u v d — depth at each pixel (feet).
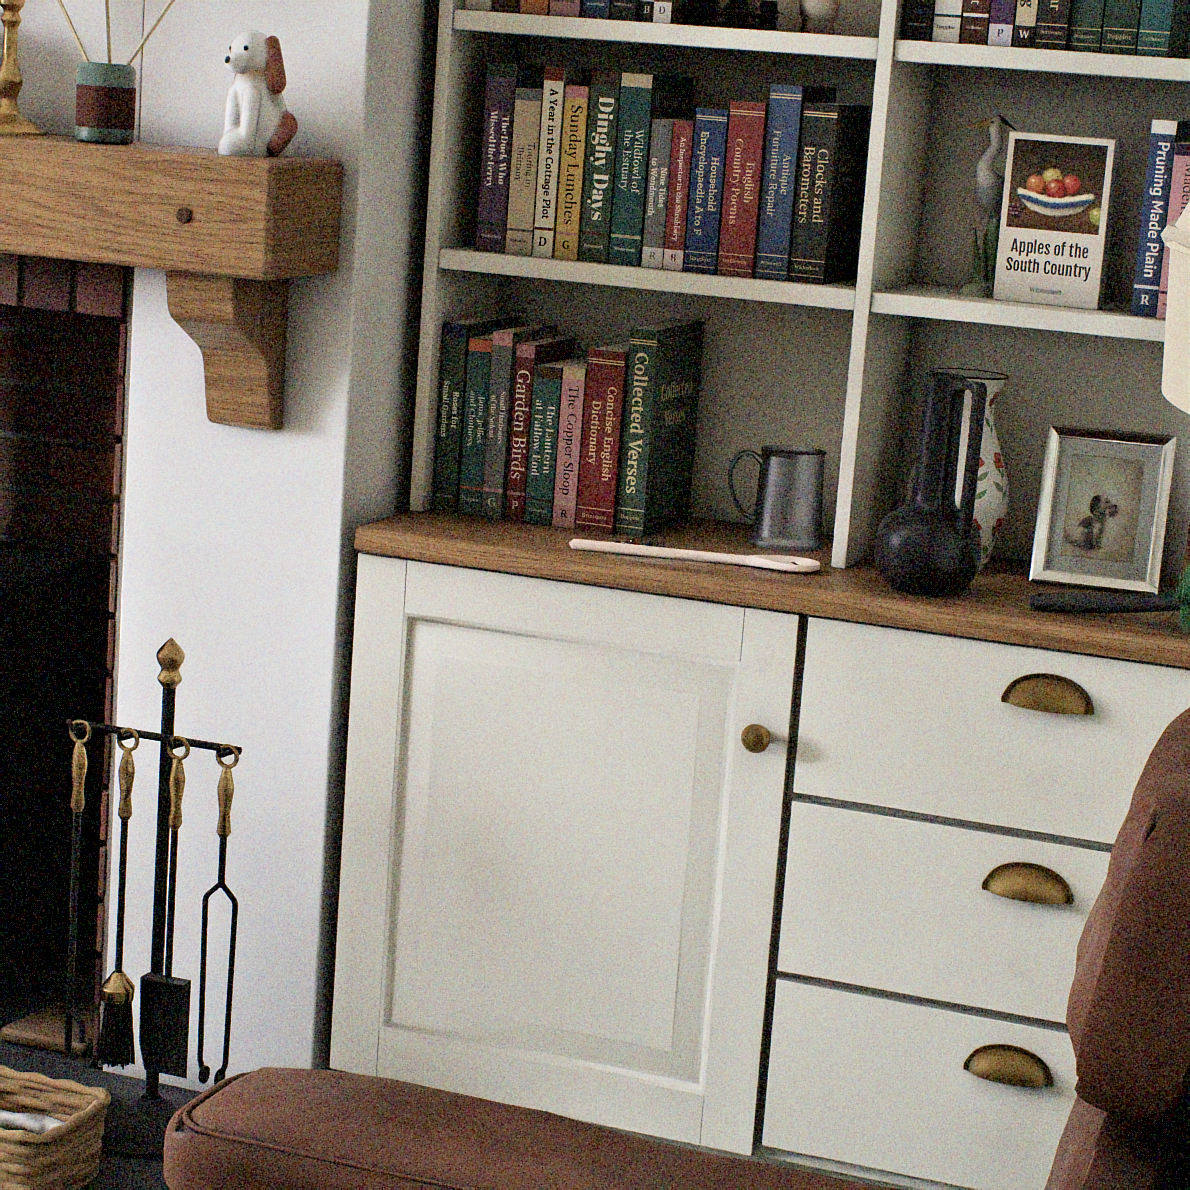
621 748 10.611
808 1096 10.565
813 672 10.288
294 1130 6.481
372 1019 11.177
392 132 10.832
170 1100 11.168
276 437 10.915
